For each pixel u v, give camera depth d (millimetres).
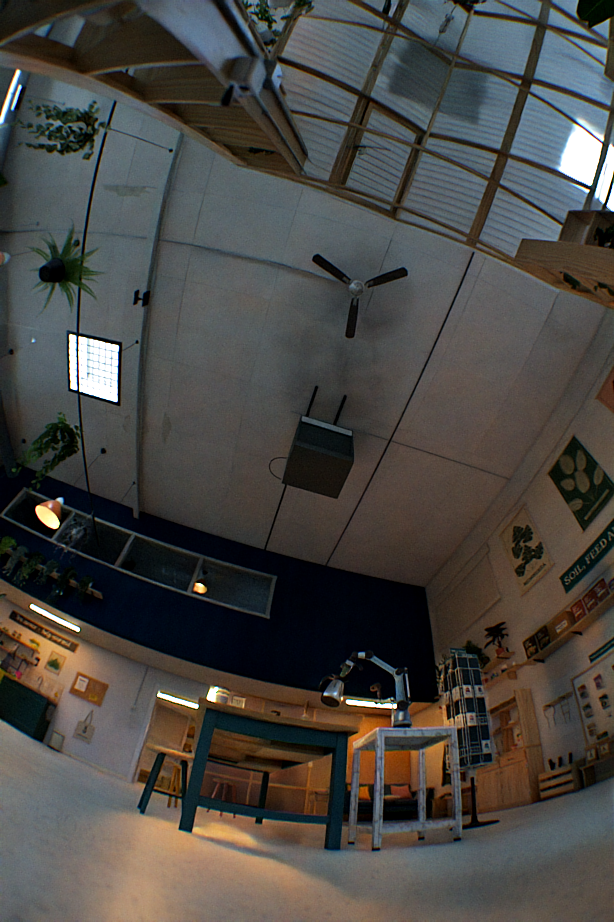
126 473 6787
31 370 5558
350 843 1230
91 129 1708
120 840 468
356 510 6743
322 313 4751
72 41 1774
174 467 6562
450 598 6729
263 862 638
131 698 5143
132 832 610
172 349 5219
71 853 243
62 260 2488
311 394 5484
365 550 7364
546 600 4167
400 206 1885
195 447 6251
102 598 5415
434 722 5405
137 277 4561
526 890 184
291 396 5532
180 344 5164
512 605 4860
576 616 3354
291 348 5088
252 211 3981
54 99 2544
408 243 4062
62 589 5044
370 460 6073
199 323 4956
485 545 6143
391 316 4674
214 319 4909
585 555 3714
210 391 5594
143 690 5362
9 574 4764
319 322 4829
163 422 6002
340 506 6720
